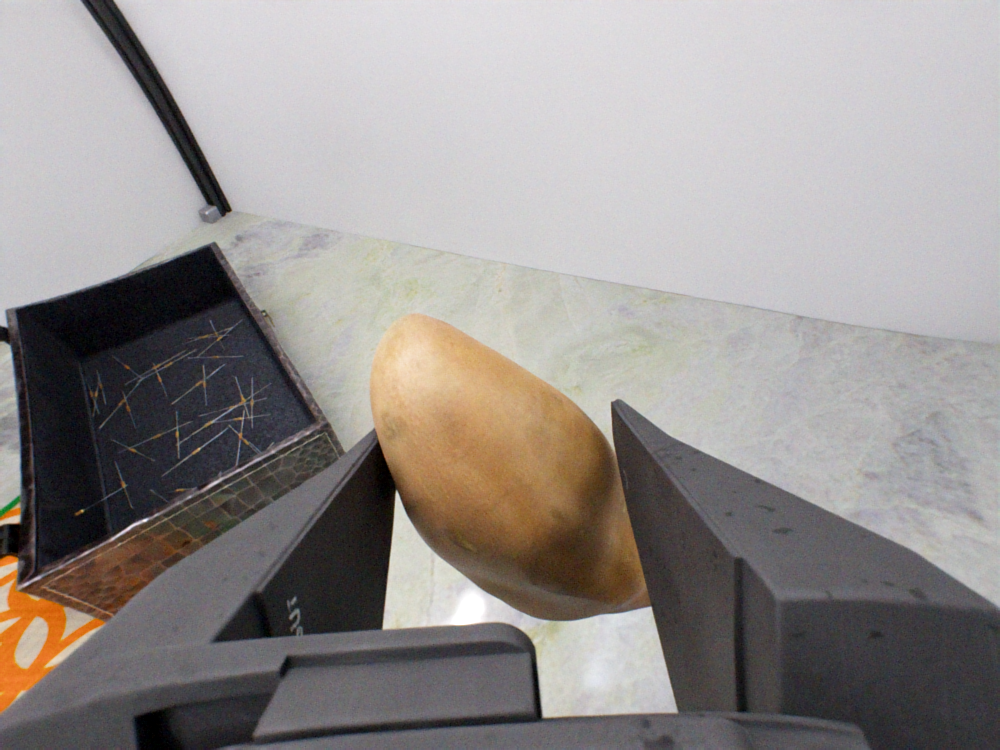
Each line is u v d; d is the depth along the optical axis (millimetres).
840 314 495
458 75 488
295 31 529
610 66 429
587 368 491
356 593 108
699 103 421
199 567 82
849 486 386
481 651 61
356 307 589
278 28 535
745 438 422
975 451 400
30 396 424
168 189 702
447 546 124
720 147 437
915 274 447
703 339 503
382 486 128
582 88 450
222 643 65
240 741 65
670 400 456
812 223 449
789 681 66
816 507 80
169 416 489
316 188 670
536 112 481
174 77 642
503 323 547
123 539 330
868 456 401
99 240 644
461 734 50
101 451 467
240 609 72
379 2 473
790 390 451
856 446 408
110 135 633
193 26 580
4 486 461
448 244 640
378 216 657
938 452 400
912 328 478
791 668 65
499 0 431
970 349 465
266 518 95
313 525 92
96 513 407
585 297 564
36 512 348
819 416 430
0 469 475
